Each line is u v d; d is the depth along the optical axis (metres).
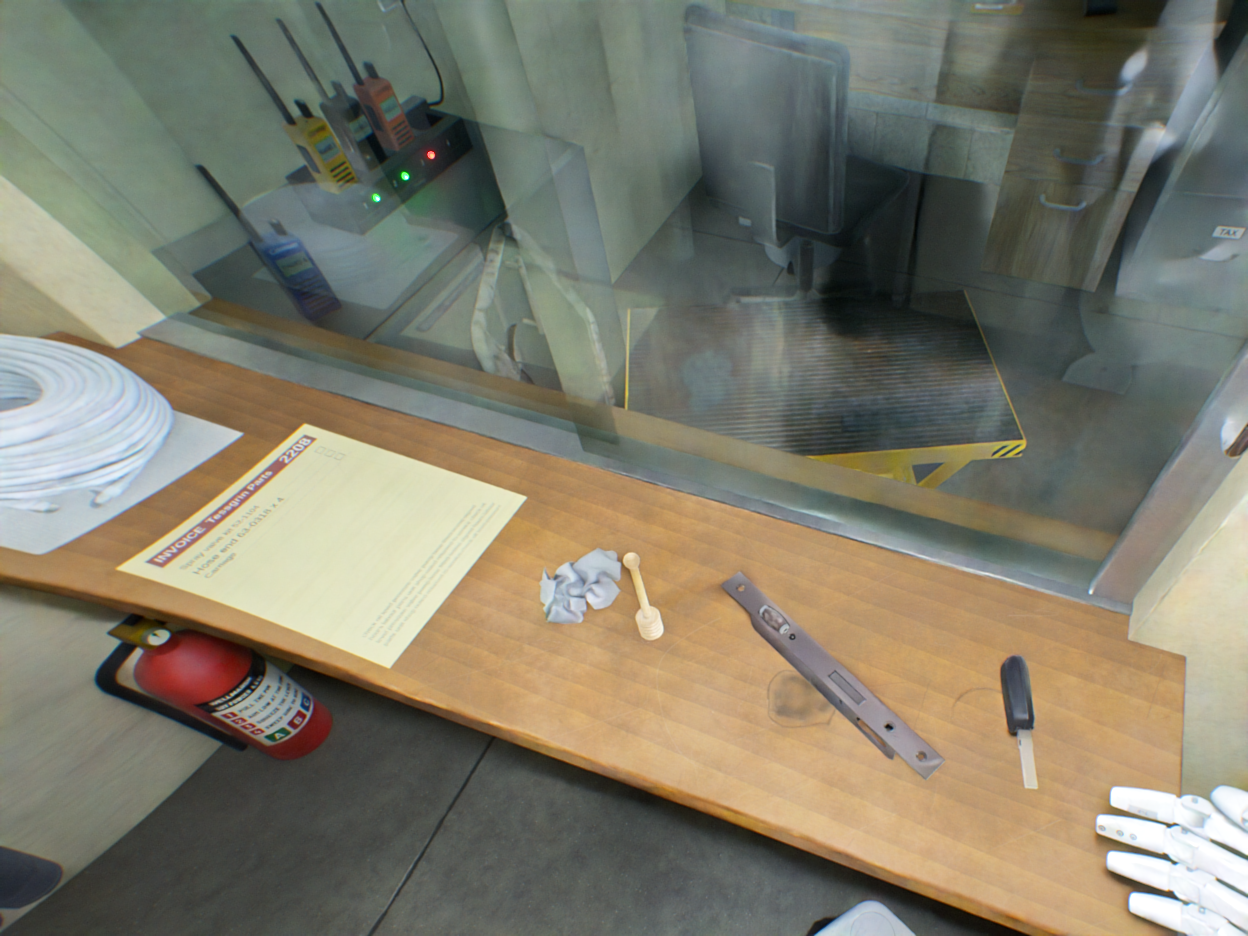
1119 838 0.388
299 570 0.671
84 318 0.821
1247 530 0.496
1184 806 0.364
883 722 0.546
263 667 1.423
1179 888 0.376
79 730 1.382
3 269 0.790
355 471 0.743
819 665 0.574
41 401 0.710
